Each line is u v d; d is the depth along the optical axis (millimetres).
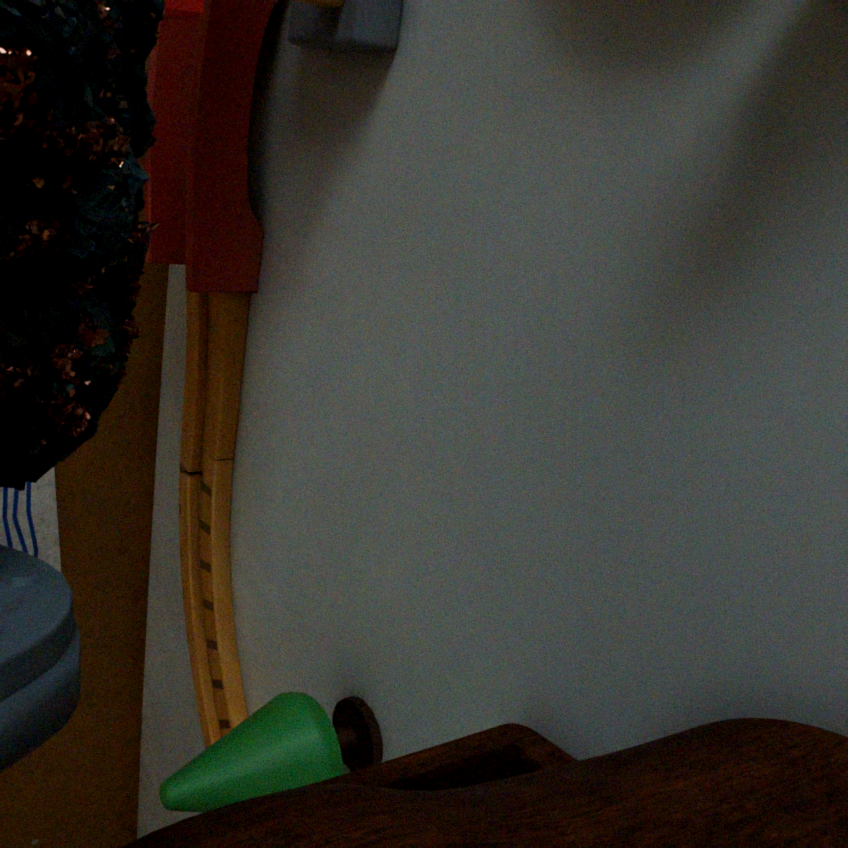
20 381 72
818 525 171
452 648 270
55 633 68
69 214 68
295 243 327
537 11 219
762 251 176
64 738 520
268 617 371
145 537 500
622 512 211
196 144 316
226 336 360
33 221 67
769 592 181
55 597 72
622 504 211
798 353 171
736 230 180
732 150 179
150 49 75
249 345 364
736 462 185
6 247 65
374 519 299
